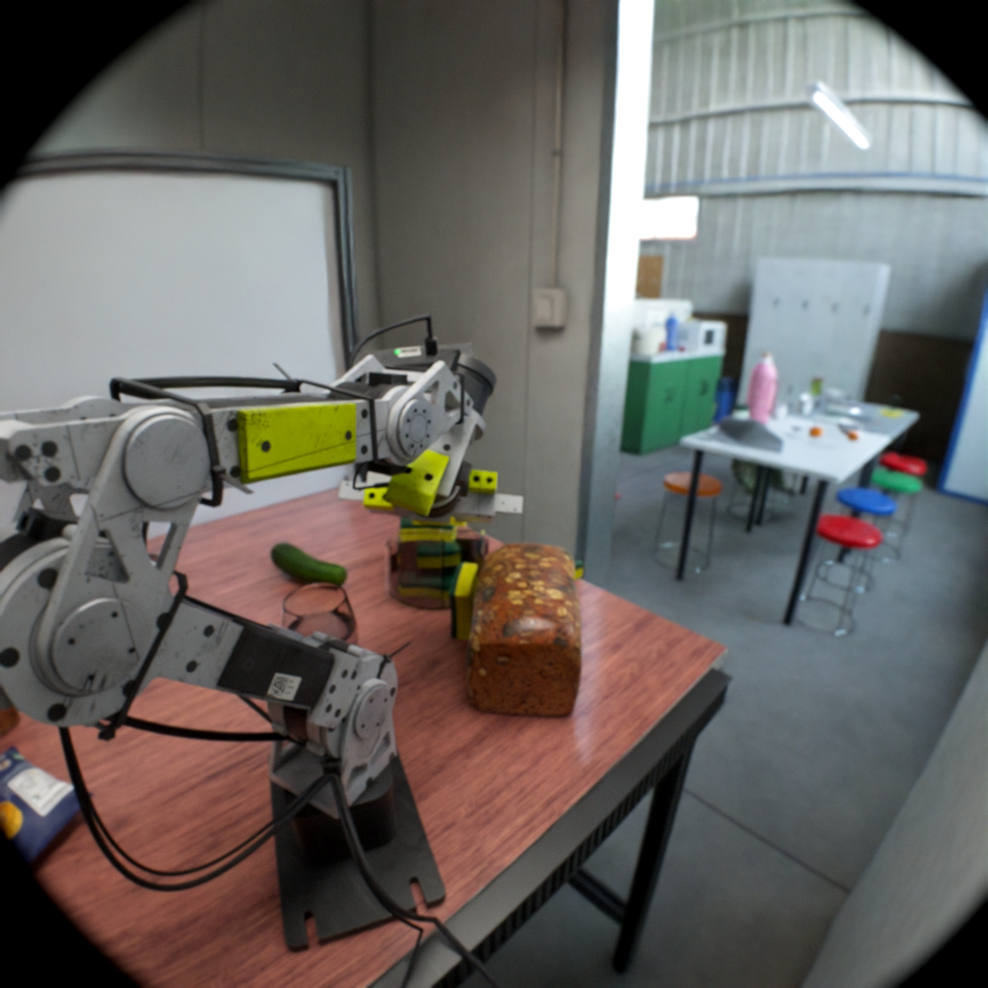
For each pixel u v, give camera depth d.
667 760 0.571
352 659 0.370
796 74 4.838
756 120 5.286
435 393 0.403
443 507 0.516
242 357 1.023
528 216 1.273
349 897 0.389
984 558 2.952
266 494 1.143
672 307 5.151
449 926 0.384
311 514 1.113
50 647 0.188
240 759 0.522
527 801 0.493
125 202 0.794
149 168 0.797
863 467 2.674
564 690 0.574
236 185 0.914
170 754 0.518
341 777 0.383
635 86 1.039
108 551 0.212
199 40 1.189
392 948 0.363
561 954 1.097
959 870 0.402
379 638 0.724
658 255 6.597
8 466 0.175
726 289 6.105
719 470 4.397
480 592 0.639
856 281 4.648
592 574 1.482
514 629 0.557
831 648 2.165
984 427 3.686
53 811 0.402
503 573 0.652
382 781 0.423
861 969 0.555
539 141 1.188
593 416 1.287
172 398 0.239
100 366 0.846
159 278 0.873
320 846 0.404
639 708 0.611
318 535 1.020
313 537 1.011
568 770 0.528
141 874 0.393
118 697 0.225
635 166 1.114
